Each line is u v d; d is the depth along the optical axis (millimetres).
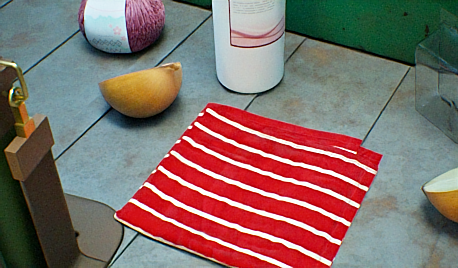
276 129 668
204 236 565
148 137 670
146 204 589
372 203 595
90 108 702
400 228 573
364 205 594
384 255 553
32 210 472
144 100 653
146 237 577
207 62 758
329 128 669
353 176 612
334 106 694
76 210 595
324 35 770
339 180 607
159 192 602
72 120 689
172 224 574
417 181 612
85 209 596
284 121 680
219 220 582
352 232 572
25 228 496
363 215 585
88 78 745
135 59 768
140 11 742
